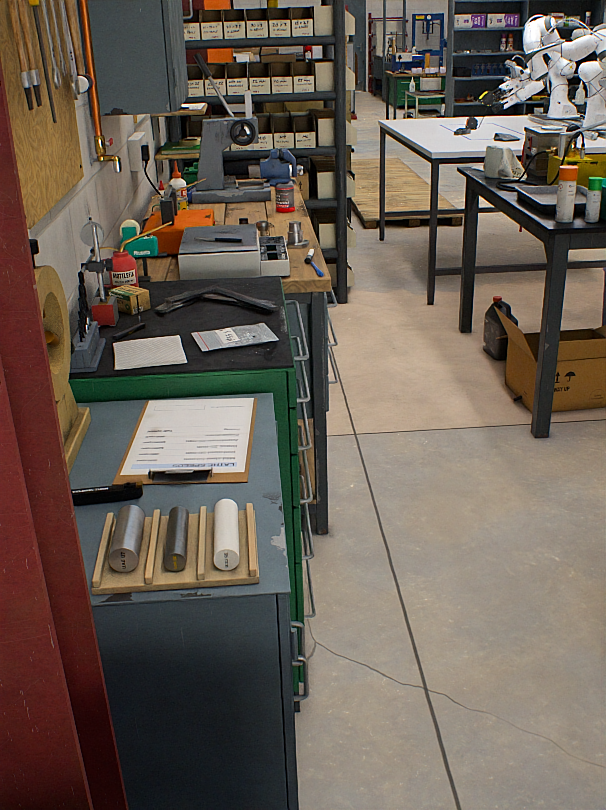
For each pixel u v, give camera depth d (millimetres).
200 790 1248
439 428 3497
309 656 2268
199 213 2853
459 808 1809
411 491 3042
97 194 2408
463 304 4458
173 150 3957
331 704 2105
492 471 3157
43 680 824
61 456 884
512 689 2131
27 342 828
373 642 2312
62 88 1921
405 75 11791
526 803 1814
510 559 2644
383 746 1976
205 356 1743
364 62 19307
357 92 19452
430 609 2434
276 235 2906
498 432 3448
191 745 1207
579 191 3501
